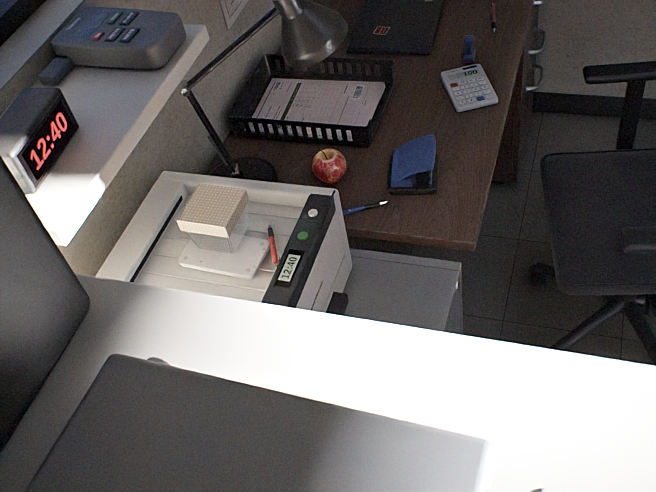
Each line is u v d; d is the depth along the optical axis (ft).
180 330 1.349
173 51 3.694
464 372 1.203
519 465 1.085
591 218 5.874
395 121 5.663
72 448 1.080
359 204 5.118
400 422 1.031
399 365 1.230
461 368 1.208
